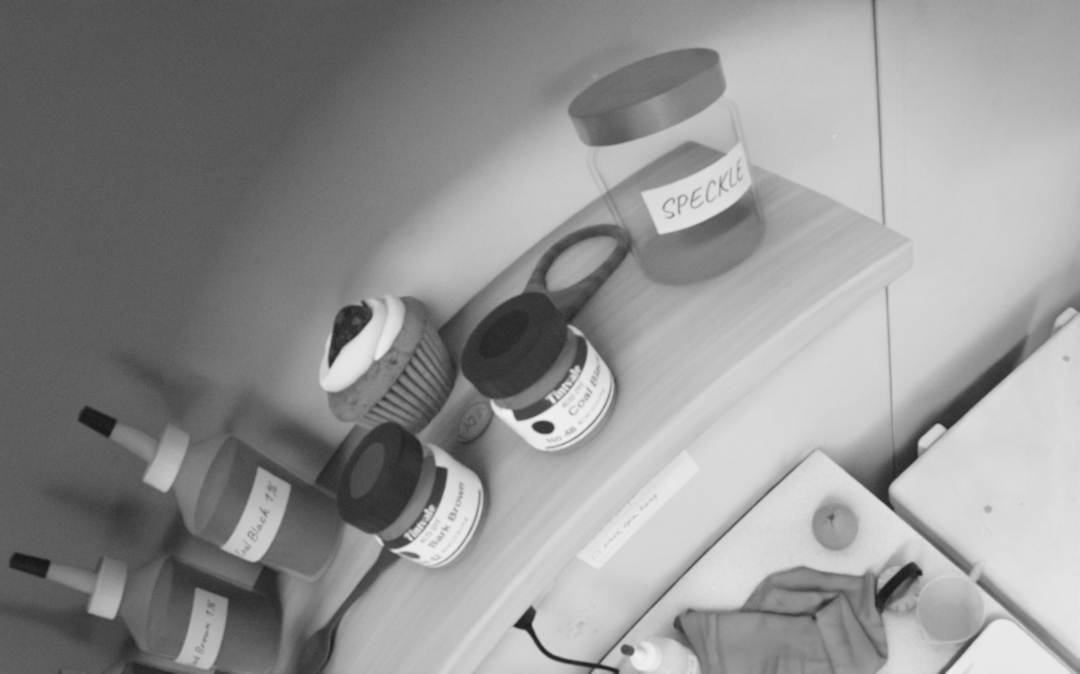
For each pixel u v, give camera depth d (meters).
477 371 0.151
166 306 0.071
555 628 0.542
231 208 0.076
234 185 0.071
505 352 0.153
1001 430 0.765
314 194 0.111
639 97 0.134
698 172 0.172
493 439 0.208
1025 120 0.492
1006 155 0.529
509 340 0.154
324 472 0.212
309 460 0.202
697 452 0.546
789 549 0.668
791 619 0.612
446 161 0.163
